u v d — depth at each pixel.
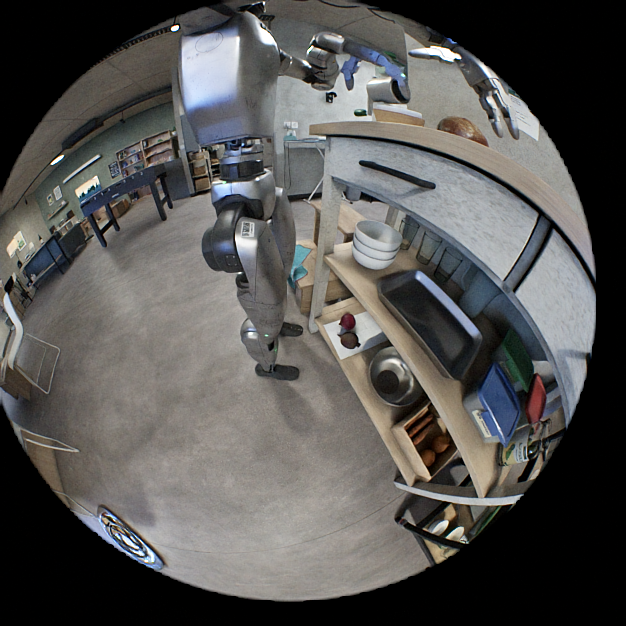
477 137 0.084
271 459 0.527
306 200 2.303
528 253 0.073
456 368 0.274
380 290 0.397
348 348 0.673
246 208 0.293
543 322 0.056
